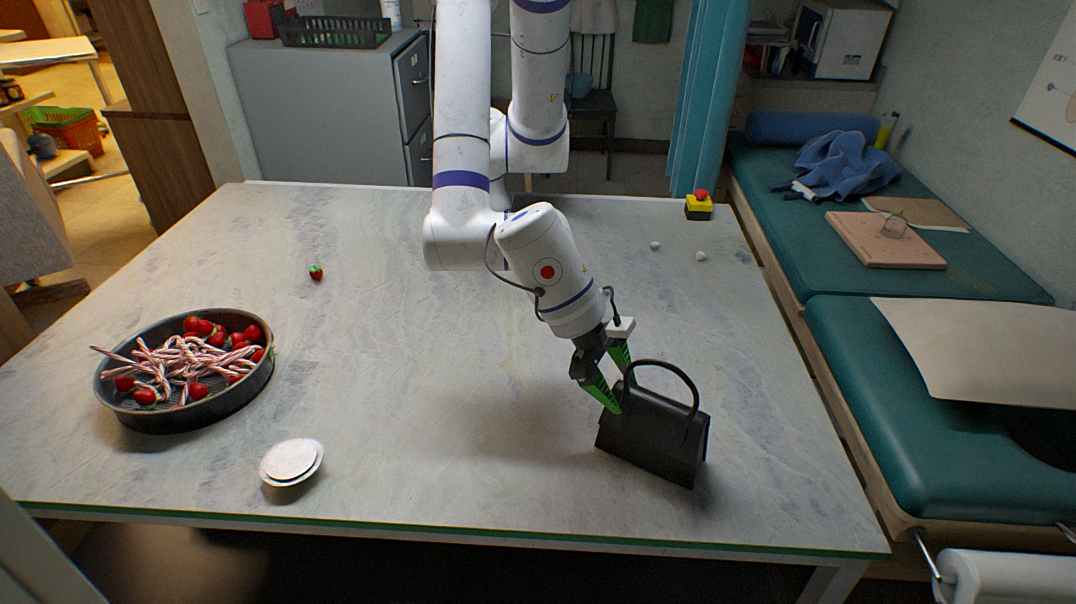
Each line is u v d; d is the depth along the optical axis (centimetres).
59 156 337.8
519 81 130.9
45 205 210.8
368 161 223.3
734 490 93.0
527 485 92.9
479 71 95.9
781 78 244.7
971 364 108.2
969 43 187.3
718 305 134.8
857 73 240.1
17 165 196.5
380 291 136.3
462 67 94.6
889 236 164.6
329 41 208.5
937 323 117.0
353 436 100.3
